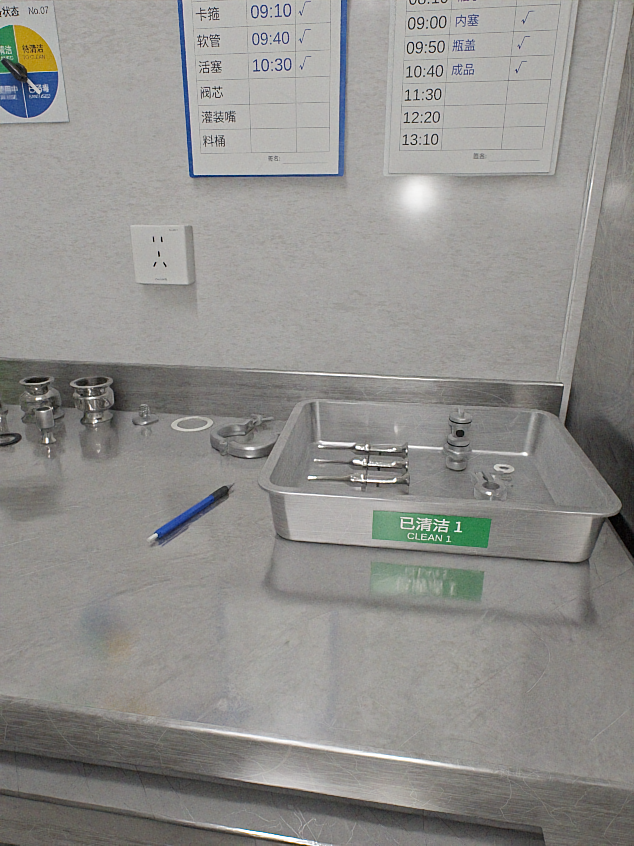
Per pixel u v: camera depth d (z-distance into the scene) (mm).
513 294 827
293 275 868
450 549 554
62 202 885
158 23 779
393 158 778
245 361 928
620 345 647
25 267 932
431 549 558
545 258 803
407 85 745
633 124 645
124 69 806
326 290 868
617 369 652
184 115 814
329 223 833
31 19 799
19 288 946
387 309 863
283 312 890
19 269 935
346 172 806
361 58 755
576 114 739
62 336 964
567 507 515
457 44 721
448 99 743
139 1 774
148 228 843
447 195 796
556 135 740
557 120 734
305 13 736
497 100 735
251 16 747
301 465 736
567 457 648
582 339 784
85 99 828
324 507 553
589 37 709
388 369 894
